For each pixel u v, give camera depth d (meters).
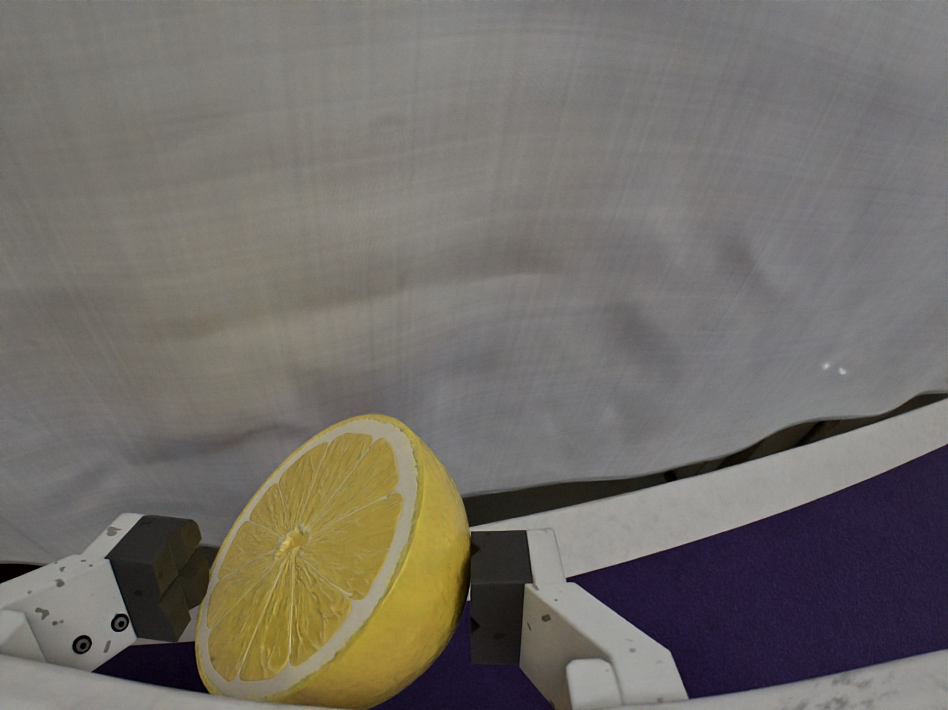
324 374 0.128
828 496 0.242
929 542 0.229
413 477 0.086
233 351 0.112
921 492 0.248
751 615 0.203
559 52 0.089
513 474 0.219
